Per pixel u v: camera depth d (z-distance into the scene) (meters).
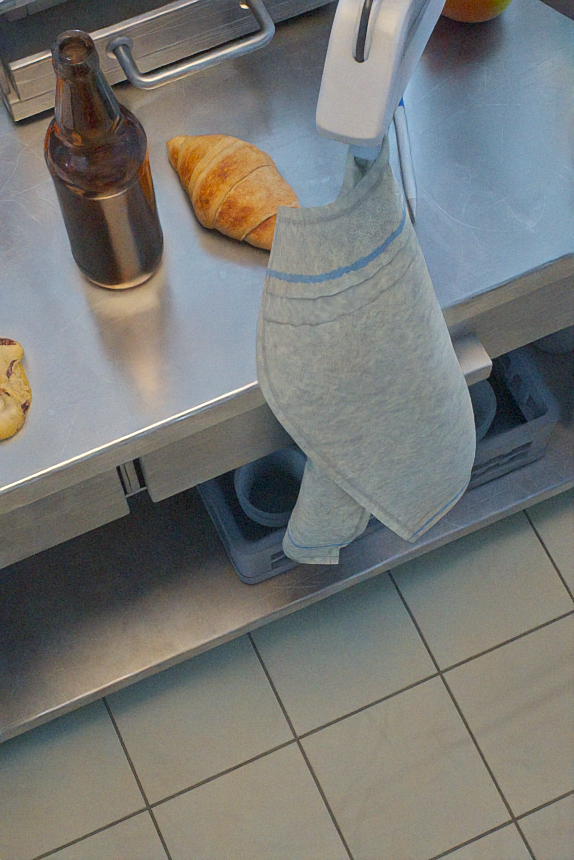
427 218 1.115
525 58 1.171
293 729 1.826
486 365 1.173
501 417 1.755
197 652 1.680
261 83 1.164
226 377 1.065
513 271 1.097
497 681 1.846
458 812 1.784
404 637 1.868
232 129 1.147
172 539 1.711
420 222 1.114
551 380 1.786
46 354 1.073
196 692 1.843
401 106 1.144
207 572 1.695
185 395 1.059
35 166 1.136
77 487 1.111
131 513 1.724
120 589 1.688
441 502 1.326
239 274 1.097
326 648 1.864
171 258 1.103
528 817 1.781
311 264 0.965
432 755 1.810
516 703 1.835
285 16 1.167
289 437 1.212
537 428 1.632
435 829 1.776
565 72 1.166
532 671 1.850
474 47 1.176
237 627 1.670
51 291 1.093
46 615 1.677
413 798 1.791
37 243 1.109
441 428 1.163
